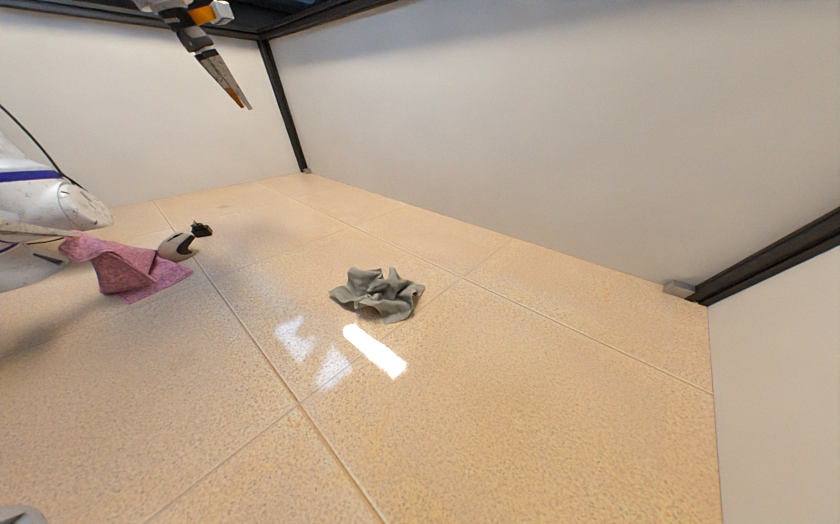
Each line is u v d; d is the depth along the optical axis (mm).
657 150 478
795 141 375
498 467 309
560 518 271
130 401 376
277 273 652
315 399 379
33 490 291
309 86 1056
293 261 701
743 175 426
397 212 1003
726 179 442
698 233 509
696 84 403
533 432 341
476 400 377
